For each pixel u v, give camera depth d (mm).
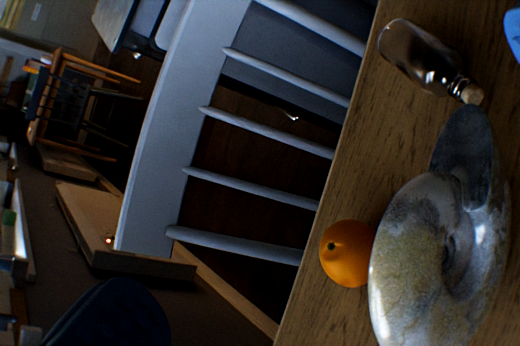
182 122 548
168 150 544
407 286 178
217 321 1379
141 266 1495
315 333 364
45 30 4527
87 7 4730
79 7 4681
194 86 546
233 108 2137
